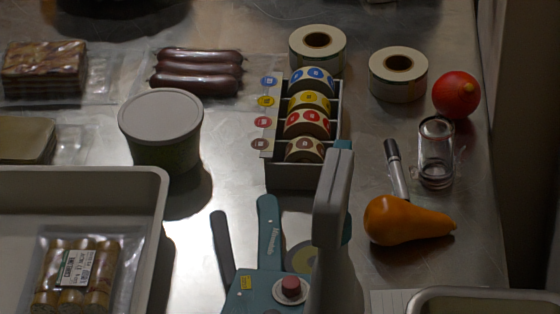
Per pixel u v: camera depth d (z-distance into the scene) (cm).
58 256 141.3
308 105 158.6
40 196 152.0
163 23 187.5
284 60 178.2
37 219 151.5
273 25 185.9
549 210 171.6
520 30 151.9
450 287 104.6
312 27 177.6
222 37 183.7
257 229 149.0
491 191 153.0
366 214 144.4
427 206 151.2
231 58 174.7
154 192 150.4
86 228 149.9
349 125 165.0
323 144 155.2
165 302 139.6
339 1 190.7
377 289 140.0
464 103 160.1
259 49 180.7
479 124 164.1
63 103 171.6
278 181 153.9
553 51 153.7
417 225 142.8
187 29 185.9
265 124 156.4
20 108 171.0
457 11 187.1
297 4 190.5
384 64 169.2
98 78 176.2
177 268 144.0
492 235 146.5
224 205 152.8
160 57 176.4
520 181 169.2
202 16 188.7
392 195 143.9
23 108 171.0
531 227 175.1
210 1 192.2
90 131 166.1
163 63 173.8
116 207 152.2
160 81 170.9
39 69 171.3
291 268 138.3
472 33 182.0
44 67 171.5
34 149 158.7
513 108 160.4
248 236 148.0
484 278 140.8
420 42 180.6
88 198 151.8
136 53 181.1
